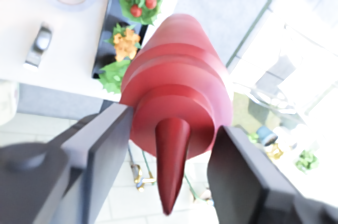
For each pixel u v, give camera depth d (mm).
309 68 1498
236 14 1441
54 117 1427
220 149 65
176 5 1249
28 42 407
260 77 1977
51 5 383
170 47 81
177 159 57
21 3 366
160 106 68
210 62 82
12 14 371
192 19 172
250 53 1727
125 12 357
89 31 436
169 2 458
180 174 54
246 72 1858
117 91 451
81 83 503
